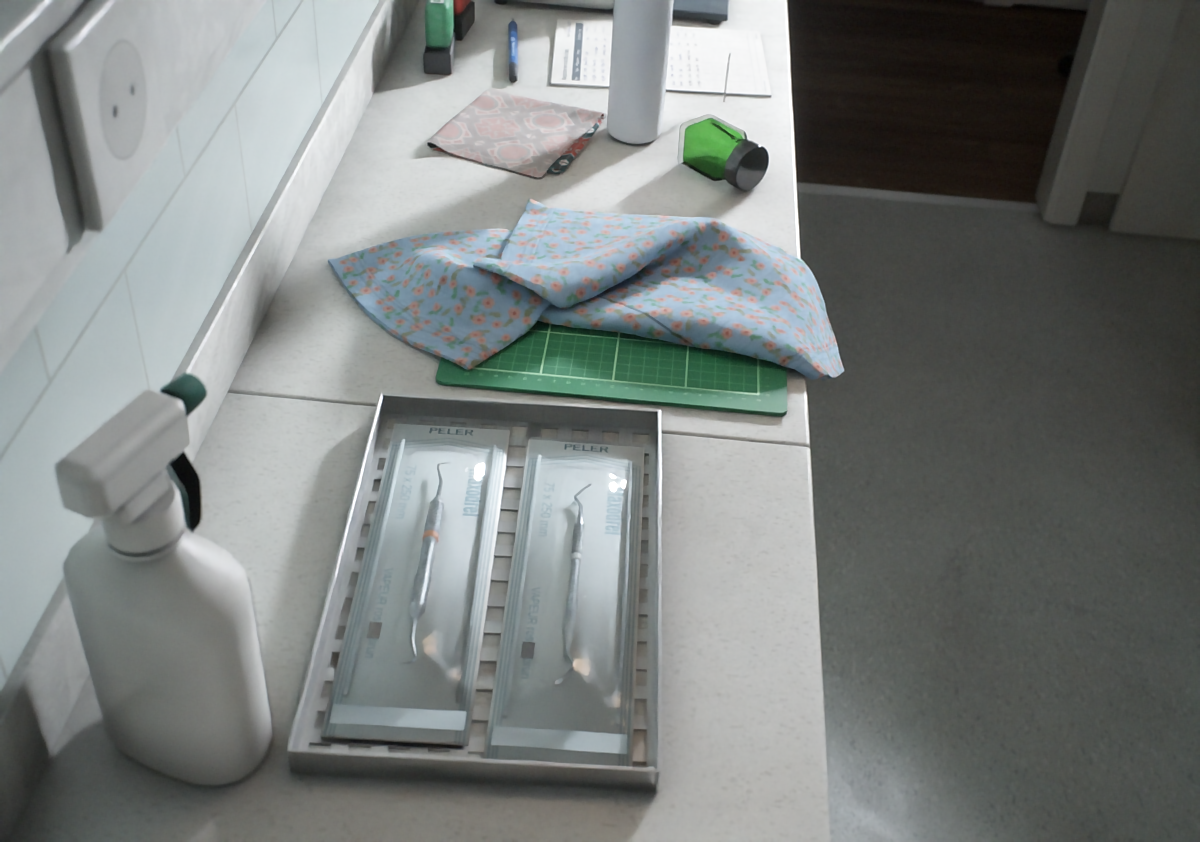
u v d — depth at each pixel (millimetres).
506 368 939
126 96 585
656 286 1007
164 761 661
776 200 1148
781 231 1109
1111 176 2868
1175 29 2648
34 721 654
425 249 1035
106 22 559
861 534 2144
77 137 548
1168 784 1804
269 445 868
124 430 561
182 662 608
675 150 1206
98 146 562
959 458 2303
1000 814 1752
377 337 965
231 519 814
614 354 959
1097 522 2198
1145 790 1794
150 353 779
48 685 666
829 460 2280
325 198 1108
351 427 886
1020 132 3266
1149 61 2706
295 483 842
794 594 793
